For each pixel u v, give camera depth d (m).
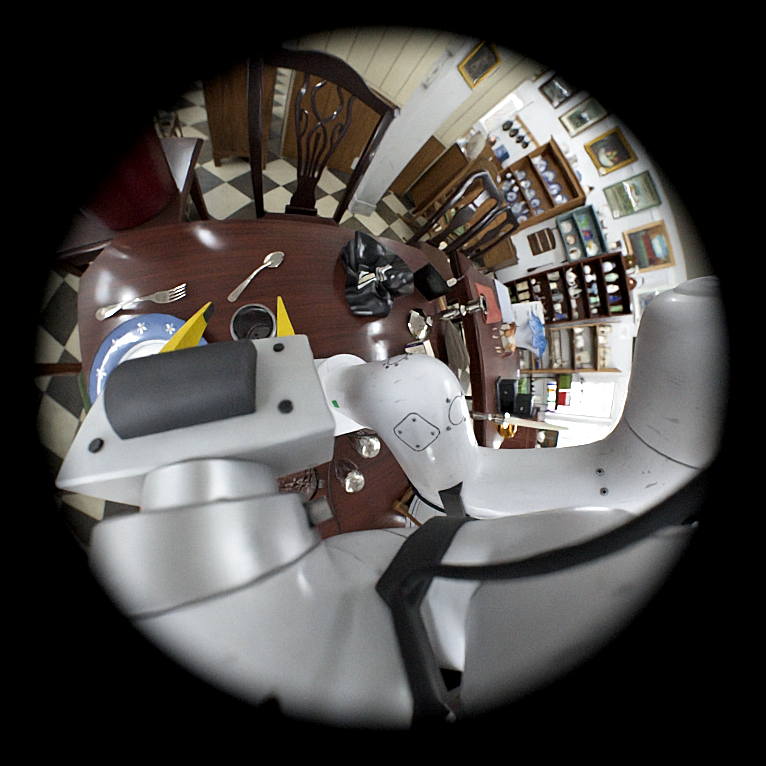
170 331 0.148
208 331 0.199
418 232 0.860
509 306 1.140
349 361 0.277
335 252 0.326
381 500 0.409
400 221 1.433
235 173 0.533
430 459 0.105
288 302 0.279
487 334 0.801
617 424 0.059
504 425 0.396
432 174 1.114
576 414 1.862
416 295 0.475
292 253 0.272
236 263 0.213
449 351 0.528
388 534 0.062
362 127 0.599
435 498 0.129
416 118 0.371
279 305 0.144
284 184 0.755
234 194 0.578
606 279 1.000
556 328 1.735
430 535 0.052
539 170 1.016
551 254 1.588
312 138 0.611
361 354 0.373
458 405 0.101
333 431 0.062
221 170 0.469
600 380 1.439
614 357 1.226
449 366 0.572
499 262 2.086
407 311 0.453
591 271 1.196
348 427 0.277
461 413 0.103
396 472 0.438
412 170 1.080
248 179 0.599
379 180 0.818
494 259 2.136
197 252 0.166
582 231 1.072
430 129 0.432
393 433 0.108
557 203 1.108
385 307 0.347
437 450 0.102
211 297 0.196
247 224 0.210
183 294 0.165
